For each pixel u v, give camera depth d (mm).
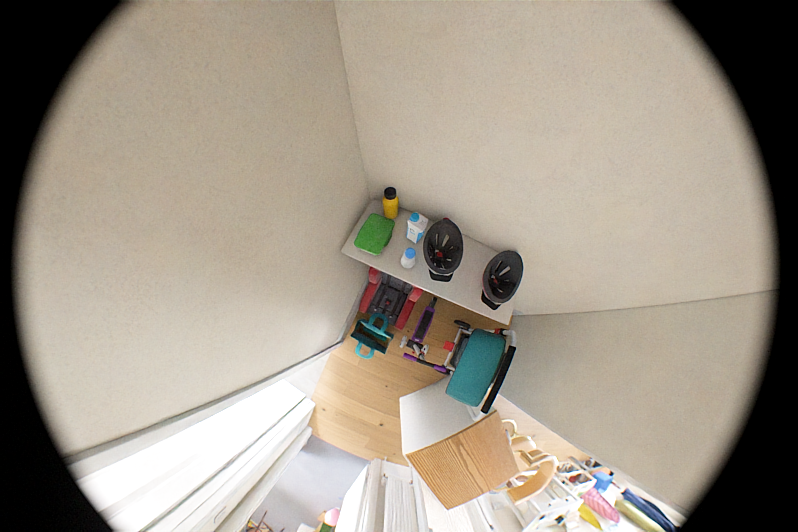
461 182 467
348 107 322
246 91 109
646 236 160
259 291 345
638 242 190
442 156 408
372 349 1238
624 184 144
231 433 447
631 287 300
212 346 217
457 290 658
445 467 542
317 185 404
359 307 1390
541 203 361
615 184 162
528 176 317
